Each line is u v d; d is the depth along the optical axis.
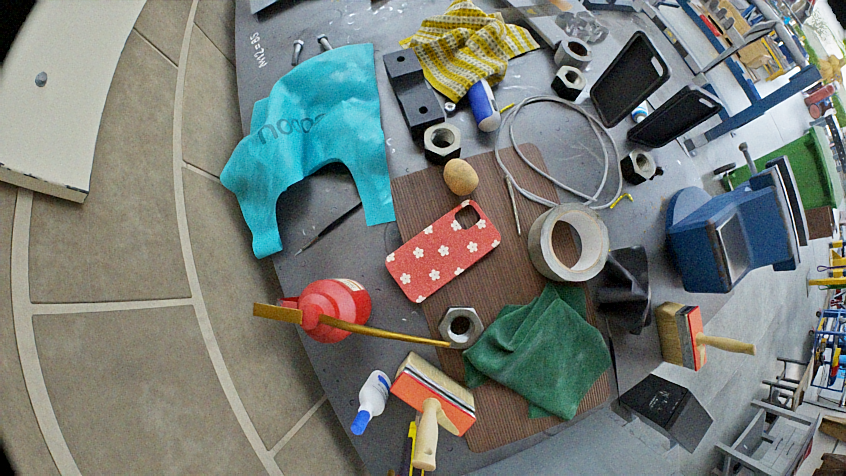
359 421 0.221
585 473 0.329
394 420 0.333
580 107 0.361
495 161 0.359
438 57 0.375
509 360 0.293
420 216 0.354
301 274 0.352
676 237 0.293
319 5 0.400
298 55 0.381
